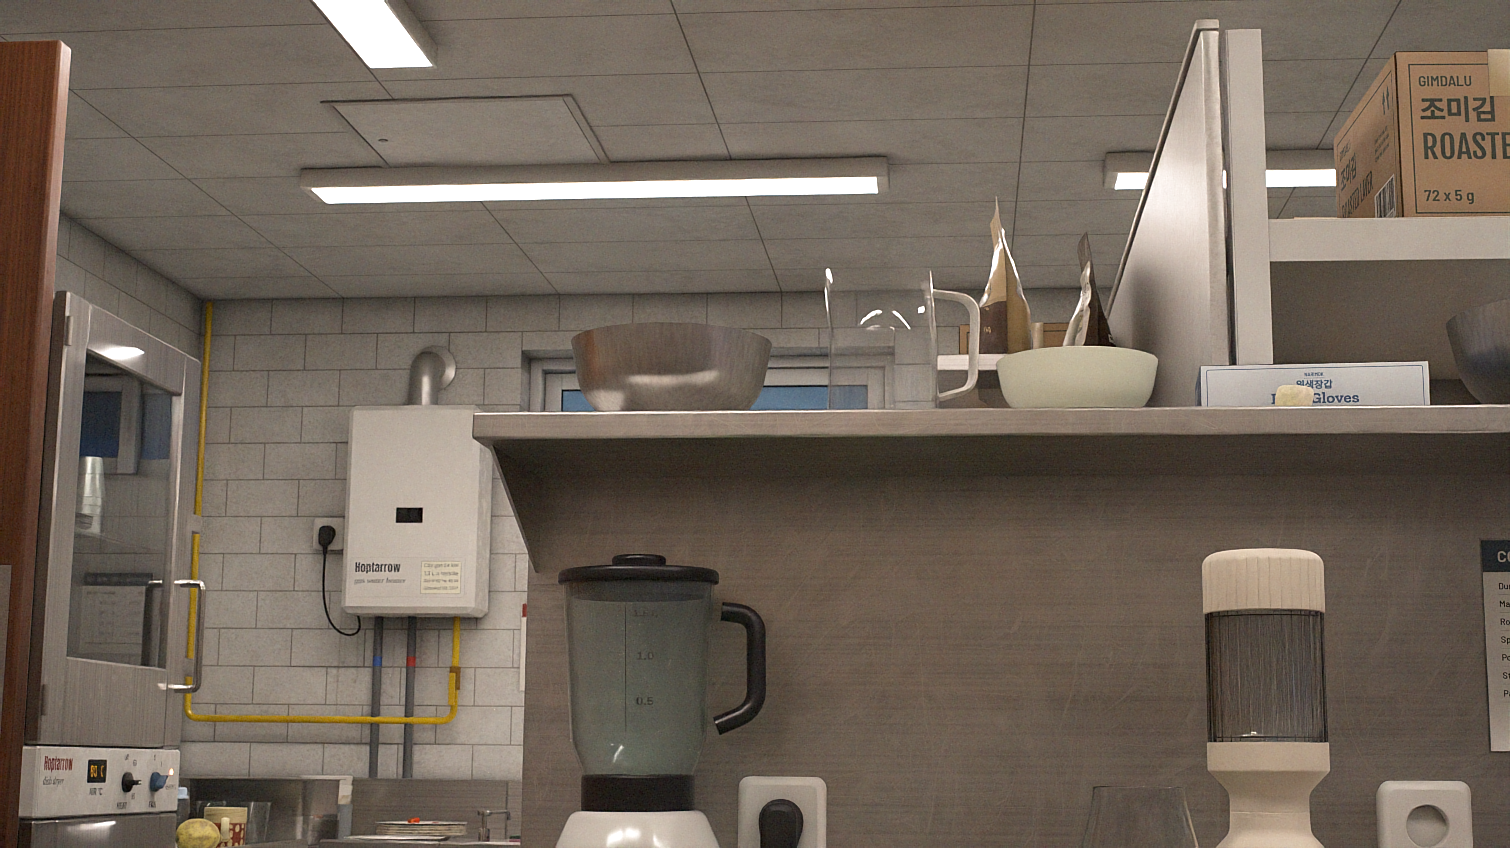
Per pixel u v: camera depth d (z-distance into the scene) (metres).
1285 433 1.745
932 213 4.669
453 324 5.524
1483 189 2.086
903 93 3.839
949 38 3.546
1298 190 4.451
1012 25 3.481
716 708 2.000
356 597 5.230
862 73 3.730
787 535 2.022
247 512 5.490
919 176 4.378
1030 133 4.073
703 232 4.854
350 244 4.993
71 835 3.399
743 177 4.257
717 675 2.005
